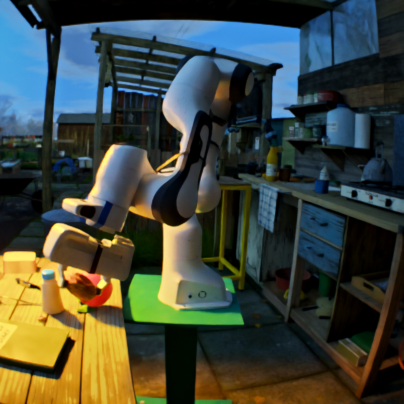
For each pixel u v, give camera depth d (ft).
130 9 8.824
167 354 3.298
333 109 8.111
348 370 4.736
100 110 11.681
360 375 4.410
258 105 13.469
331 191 6.964
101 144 12.069
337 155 8.097
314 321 6.324
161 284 3.332
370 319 5.674
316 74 9.350
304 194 6.393
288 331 6.667
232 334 6.549
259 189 8.797
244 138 15.918
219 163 10.054
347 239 5.234
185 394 3.386
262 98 13.981
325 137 7.383
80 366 1.883
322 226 5.910
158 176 2.374
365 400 4.192
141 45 11.735
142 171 2.328
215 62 2.908
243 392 4.673
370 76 6.999
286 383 4.883
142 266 10.132
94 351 2.082
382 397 4.183
